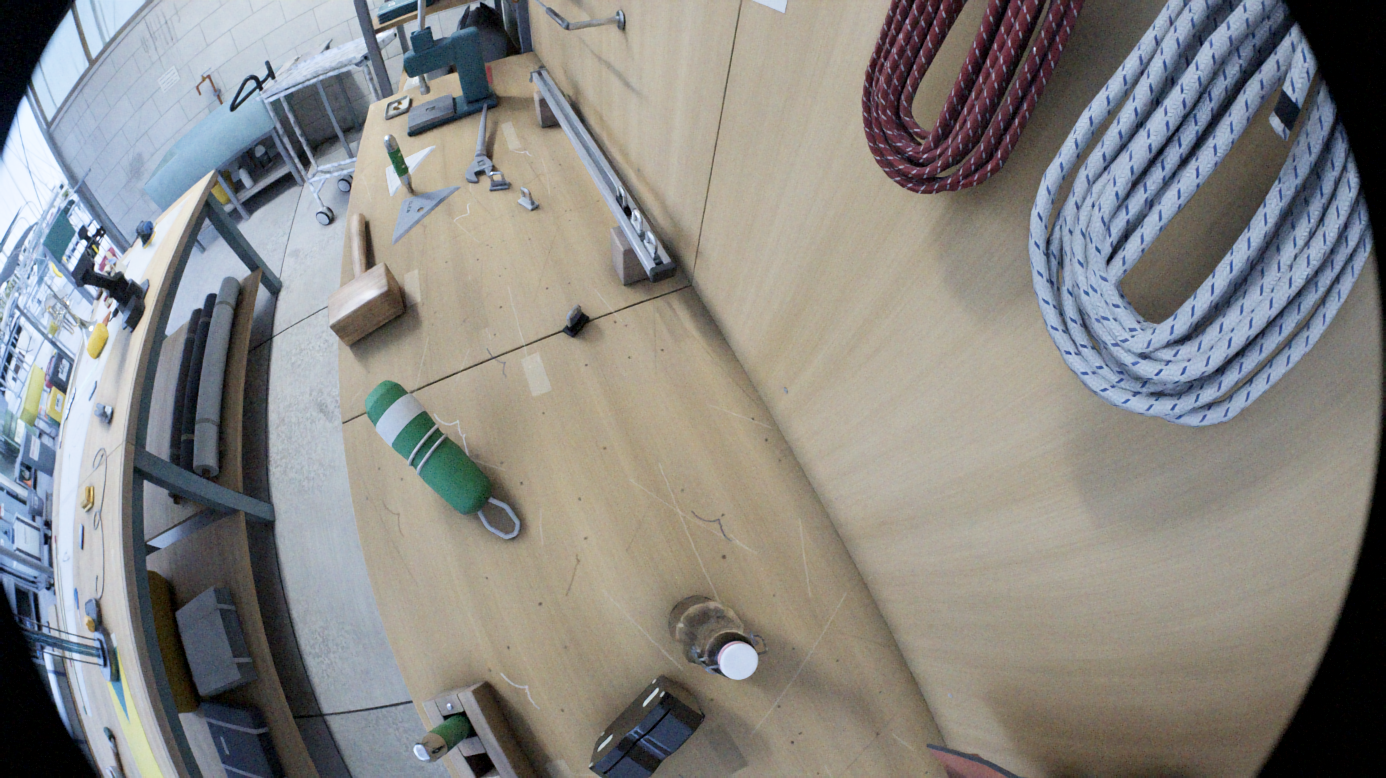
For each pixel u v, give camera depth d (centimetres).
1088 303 9.7
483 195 66.8
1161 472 10.0
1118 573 12.4
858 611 40.7
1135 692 8.8
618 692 35.1
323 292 153.7
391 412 36.0
